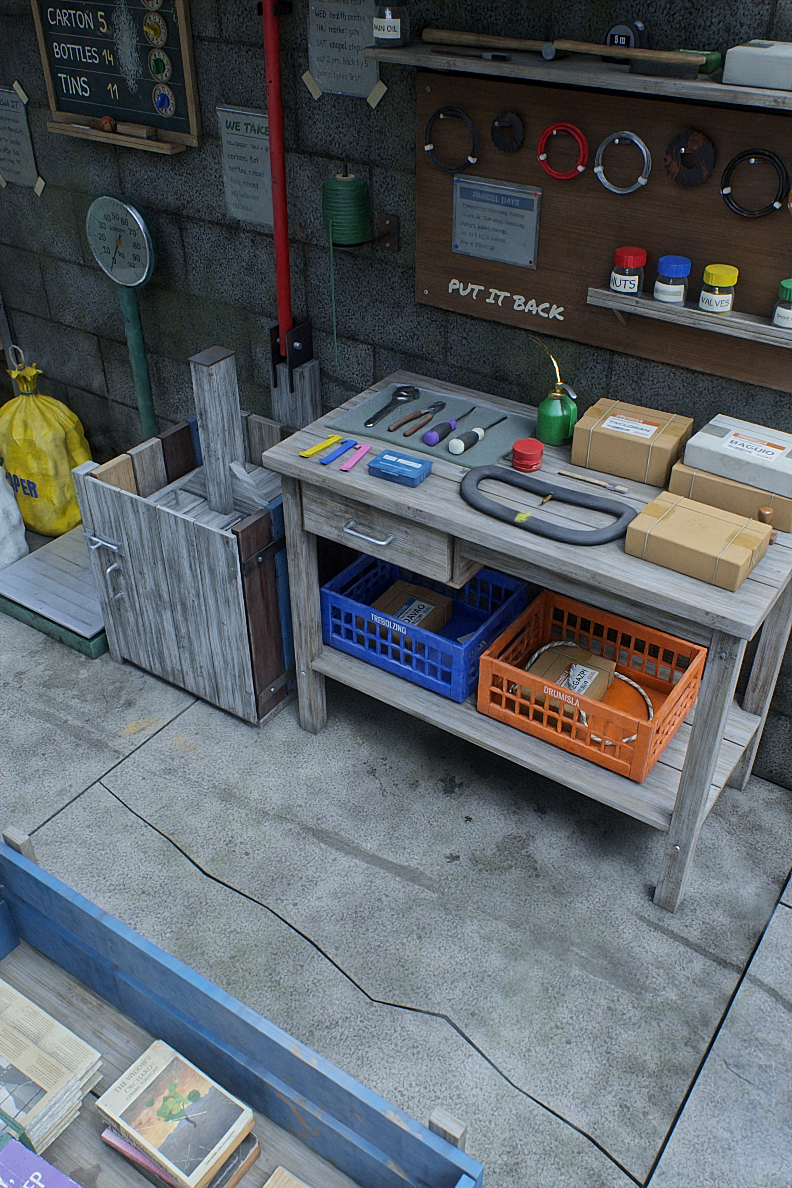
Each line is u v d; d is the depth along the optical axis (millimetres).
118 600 2695
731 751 2248
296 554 2318
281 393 2670
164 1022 1577
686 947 2129
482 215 2169
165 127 2551
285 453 2172
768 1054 1942
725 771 2200
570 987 2056
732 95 1644
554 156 2021
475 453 2167
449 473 2103
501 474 2063
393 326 2472
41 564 3086
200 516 2578
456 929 2165
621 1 1830
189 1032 1537
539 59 1861
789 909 2204
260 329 2726
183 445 2727
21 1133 1434
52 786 2492
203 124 2497
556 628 2597
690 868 2292
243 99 2394
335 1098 1349
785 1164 1782
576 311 2159
